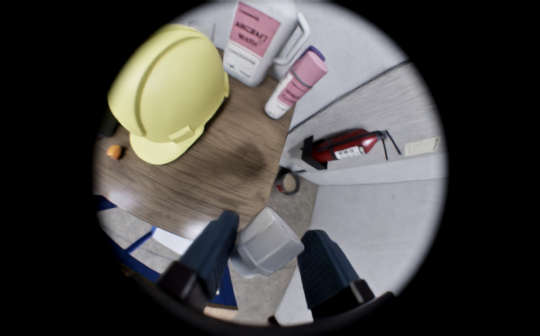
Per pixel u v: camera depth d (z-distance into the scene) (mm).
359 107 307
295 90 187
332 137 545
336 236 1088
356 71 214
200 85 103
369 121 336
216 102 165
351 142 381
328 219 1318
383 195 787
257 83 267
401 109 198
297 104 470
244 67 209
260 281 1010
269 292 1026
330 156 504
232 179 221
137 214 108
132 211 102
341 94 327
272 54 171
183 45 54
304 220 1501
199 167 190
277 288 1099
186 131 142
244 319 724
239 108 249
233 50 165
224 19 139
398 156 394
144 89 53
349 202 1148
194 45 63
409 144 284
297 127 590
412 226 403
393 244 491
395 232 527
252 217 231
